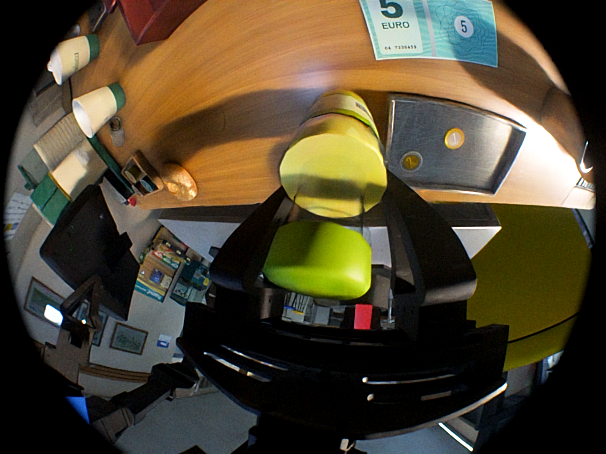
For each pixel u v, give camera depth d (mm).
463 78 66
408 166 150
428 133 117
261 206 86
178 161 232
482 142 95
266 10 67
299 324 76
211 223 352
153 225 1544
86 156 179
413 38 61
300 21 74
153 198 375
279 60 104
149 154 230
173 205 370
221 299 64
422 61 73
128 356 848
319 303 6474
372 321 316
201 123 168
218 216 357
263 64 108
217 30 80
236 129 170
